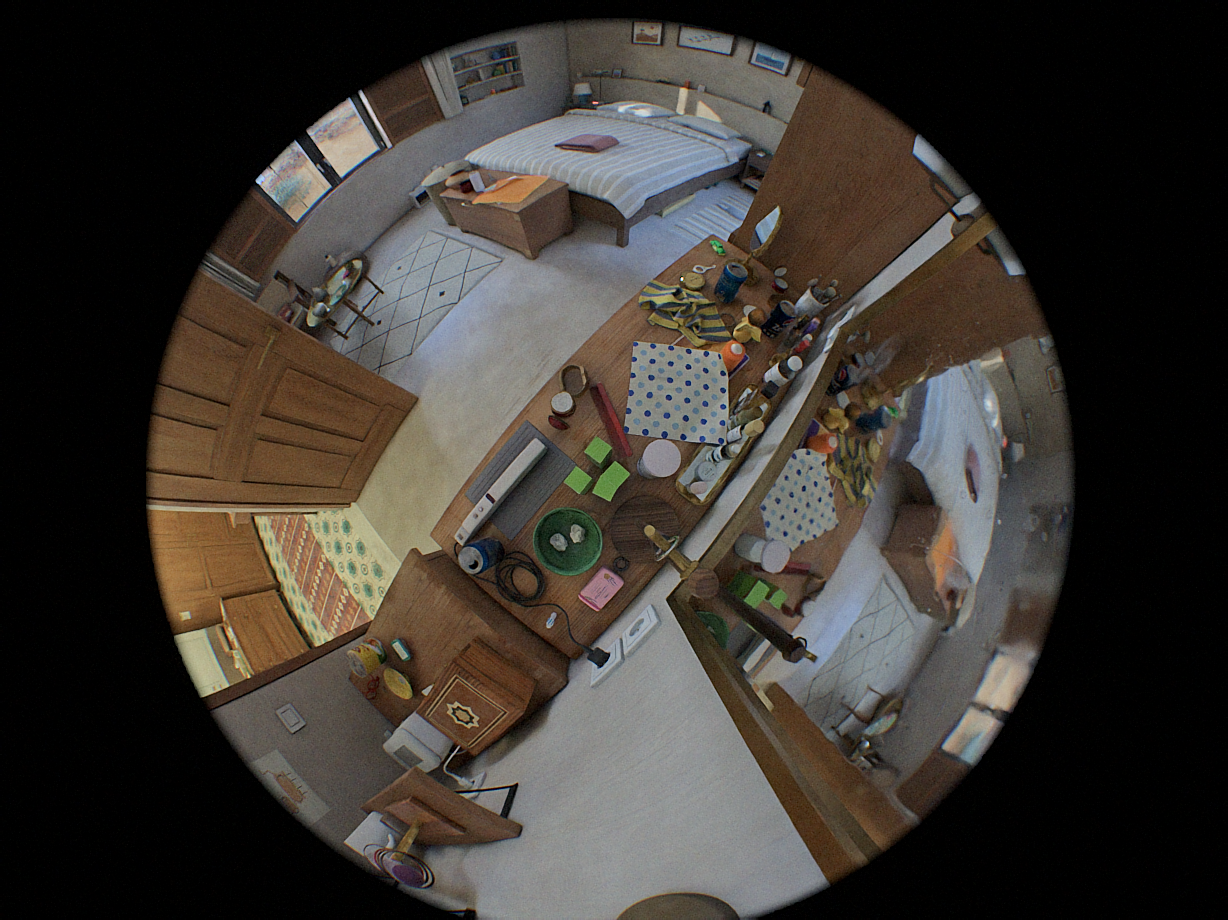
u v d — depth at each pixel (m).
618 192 1.019
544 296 1.460
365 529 1.371
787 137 0.210
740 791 0.094
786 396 0.642
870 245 0.339
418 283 1.468
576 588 0.619
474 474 0.634
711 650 0.229
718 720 0.174
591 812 0.149
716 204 1.532
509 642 0.524
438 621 0.524
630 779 0.172
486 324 1.449
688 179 1.206
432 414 1.415
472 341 1.442
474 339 1.443
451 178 0.940
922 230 0.162
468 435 1.407
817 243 0.469
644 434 0.639
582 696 0.419
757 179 1.384
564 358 1.434
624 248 1.488
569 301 1.457
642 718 0.253
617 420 0.638
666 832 0.090
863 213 0.273
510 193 1.039
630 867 0.062
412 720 0.432
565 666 0.600
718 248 0.660
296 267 0.909
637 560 0.609
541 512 0.629
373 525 1.374
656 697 0.270
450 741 0.456
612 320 0.659
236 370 0.288
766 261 0.663
